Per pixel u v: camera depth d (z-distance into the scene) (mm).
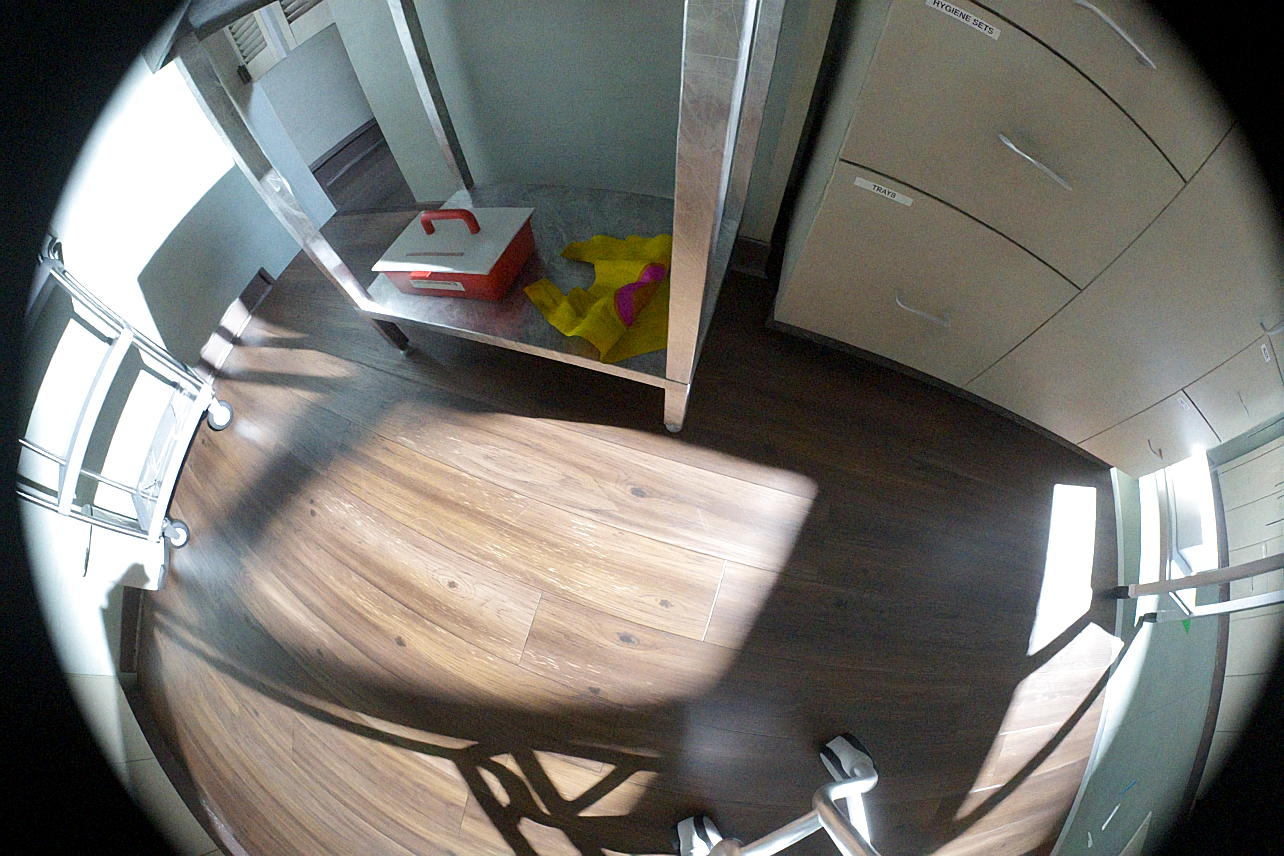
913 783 413
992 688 480
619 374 535
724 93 158
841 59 387
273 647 450
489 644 529
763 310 820
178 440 452
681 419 624
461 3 316
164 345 475
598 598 574
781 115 489
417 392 713
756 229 756
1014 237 317
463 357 750
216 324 689
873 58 219
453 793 397
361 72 423
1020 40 111
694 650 544
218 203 506
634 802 425
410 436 672
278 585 512
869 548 614
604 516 629
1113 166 146
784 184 625
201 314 608
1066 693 436
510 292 570
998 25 112
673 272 320
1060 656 483
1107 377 392
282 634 468
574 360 533
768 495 651
